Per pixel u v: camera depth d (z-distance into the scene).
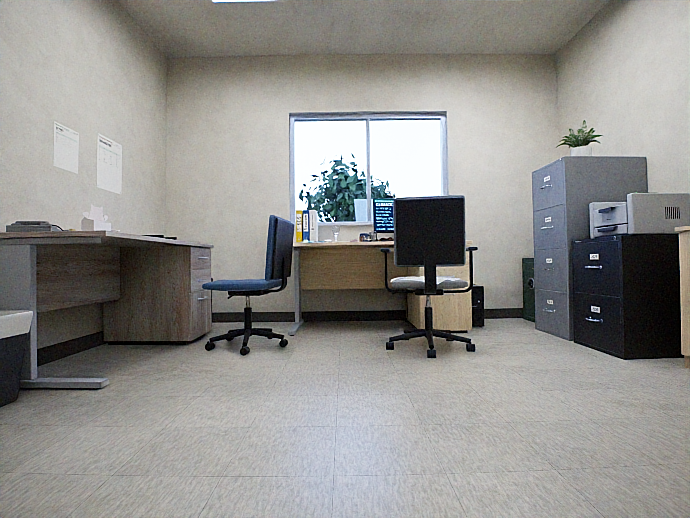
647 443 1.096
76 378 1.707
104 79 2.684
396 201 2.212
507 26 3.241
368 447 1.129
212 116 3.667
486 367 1.963
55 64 2.202
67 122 2.312
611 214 2.262
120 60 2.882
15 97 1.920
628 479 0.918
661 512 0.787
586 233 2.569
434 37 3.411
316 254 3.420
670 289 2.042
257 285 2.330
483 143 3.663
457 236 2.165
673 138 2.353
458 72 3.678
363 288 3.414
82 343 2.425
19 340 1.509
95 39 2.574
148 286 2.614
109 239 1.875
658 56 2.443
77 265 2.182
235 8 2.972
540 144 3.664
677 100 2.311
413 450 1.106
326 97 3.672
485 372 1.875
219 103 3.670
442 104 3.671
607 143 2.979
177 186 3.653
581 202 2.573
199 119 3.667
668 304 2.040
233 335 2.512
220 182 3.654
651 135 2.532
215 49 3.550
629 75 2.713
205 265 2.902
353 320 3.622
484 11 3.042
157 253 2.619
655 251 2.046
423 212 2.189
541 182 2.895
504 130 3.666
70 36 2.325
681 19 2.249
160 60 3.539
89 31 2.508
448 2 2.934
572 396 1.510
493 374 1.838
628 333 2.036
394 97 3.672
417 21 3.176
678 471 0.940
